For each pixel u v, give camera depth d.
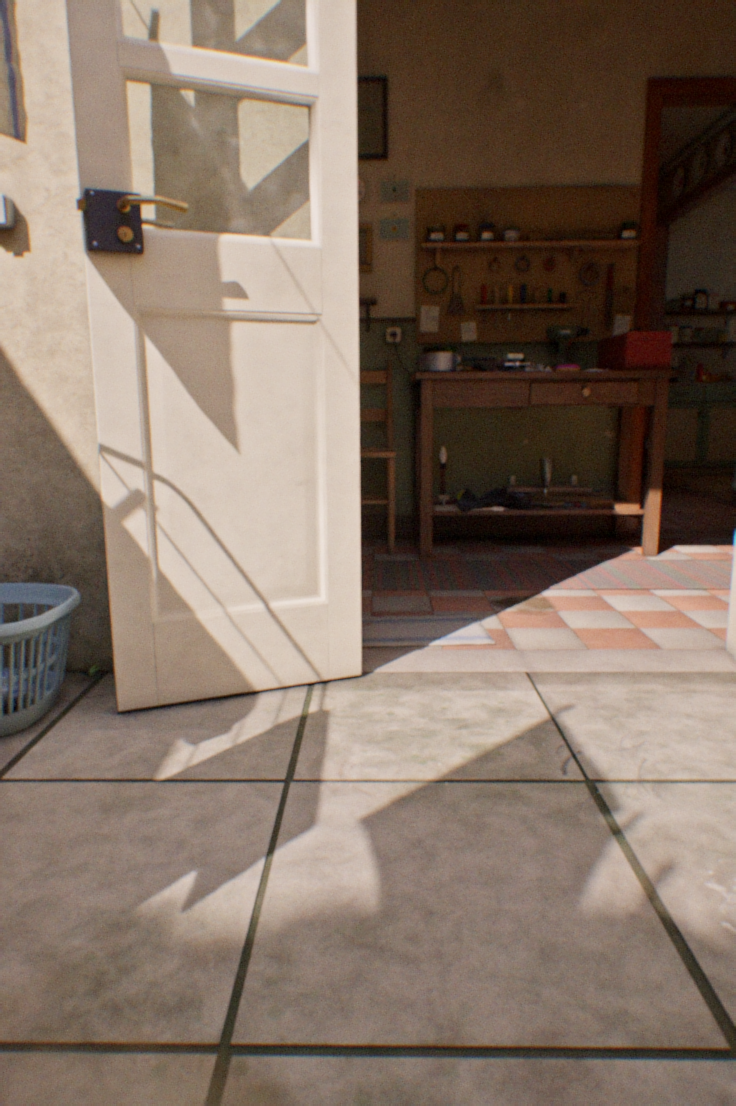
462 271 3.630
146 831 1.204
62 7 1.662
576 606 2.533
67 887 1.064
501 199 3.566
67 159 1.719
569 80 3.481
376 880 1.074
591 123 3.512
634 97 3.488
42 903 1.030
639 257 3.603
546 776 1.372
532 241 3.561
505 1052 0.789
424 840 1.172
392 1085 0.749
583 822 1.219
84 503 1.866
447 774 1.383
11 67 1.427
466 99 3.504
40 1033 0.815
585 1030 0.813
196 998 0.861
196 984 0.882
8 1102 0.734
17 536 1.885
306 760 1.443
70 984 0.884
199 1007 0.848
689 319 7.309
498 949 0.935
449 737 1.538
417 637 2.186
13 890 1.058
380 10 3.443
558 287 3.634
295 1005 0.850
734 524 4.239
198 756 1.463
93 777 1.383
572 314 3.656
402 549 3.579
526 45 3.457
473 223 3.589
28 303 1.780
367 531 3.880
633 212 3.565
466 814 1.246
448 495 3.846
